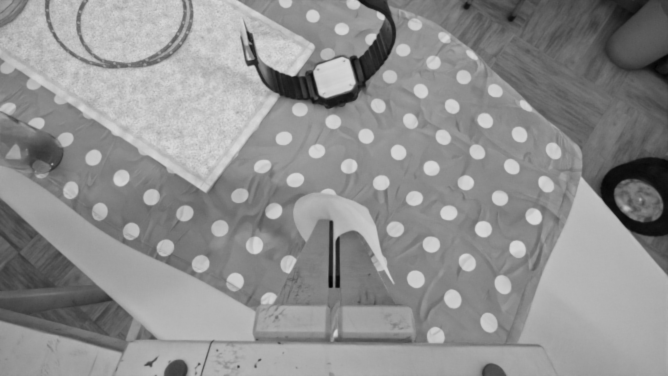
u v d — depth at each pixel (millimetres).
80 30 321
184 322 268
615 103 1272
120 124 301
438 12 1354
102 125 305
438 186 298
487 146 307
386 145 306
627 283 282
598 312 276
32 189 291
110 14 328
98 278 275
